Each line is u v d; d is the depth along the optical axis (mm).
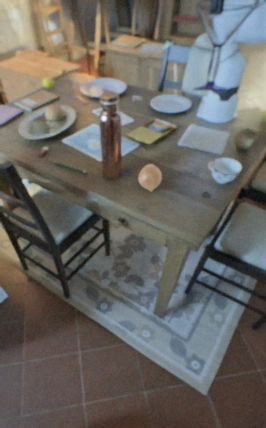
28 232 1233
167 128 1145
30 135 1122
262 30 896
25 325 1417
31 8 3242
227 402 1158
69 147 1090
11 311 1470
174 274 1020
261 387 1190
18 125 1226
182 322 1386
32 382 1237
